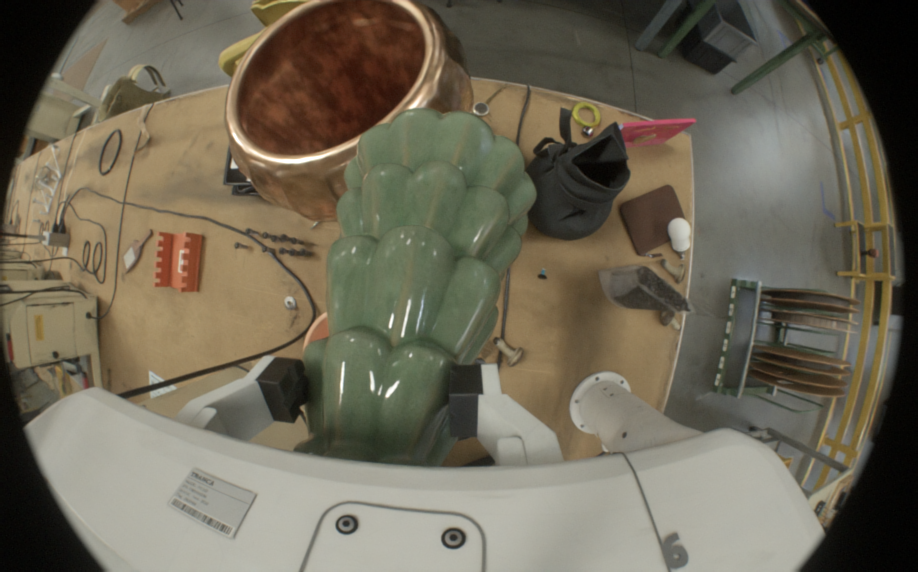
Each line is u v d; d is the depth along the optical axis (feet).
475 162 0.484
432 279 0.367
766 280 4.057
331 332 0.374
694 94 4.078
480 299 0.394
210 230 1.788
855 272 3.260
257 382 0.276
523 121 1.721
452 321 0.377
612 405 1.379
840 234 3.919
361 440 0.287
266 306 1.775
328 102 1.324
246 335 1.782
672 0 2.659
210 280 1.789
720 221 4.092
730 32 2.805
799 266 4.011
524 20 4.168
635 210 1.671
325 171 0.711
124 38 4.517
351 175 0.566
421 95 0.690
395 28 0.976
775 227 4.036
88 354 1.702
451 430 0.286
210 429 0.206
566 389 1.724
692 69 4.068
